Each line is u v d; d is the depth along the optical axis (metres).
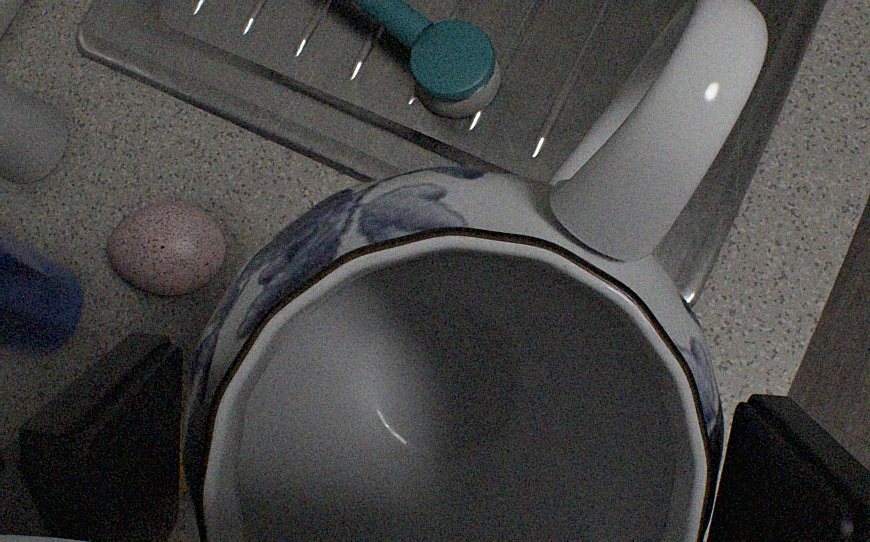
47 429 0.088
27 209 0.601
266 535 0.152
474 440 0.201
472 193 0.124
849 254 1.384
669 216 0.109
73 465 0.089
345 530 0.172
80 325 0.572
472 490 0.191
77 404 0.095
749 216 0.521
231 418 0.107
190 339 0.557
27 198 0.603
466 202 0.122
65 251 0.587
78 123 0.611
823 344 1.356
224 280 0.564
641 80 0.145
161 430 0.118
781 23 0.545
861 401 1.325
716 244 0.517
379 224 0.120
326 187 0.568
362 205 0.125
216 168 0.584
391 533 0.177
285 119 0.582
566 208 0.115
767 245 0.515
